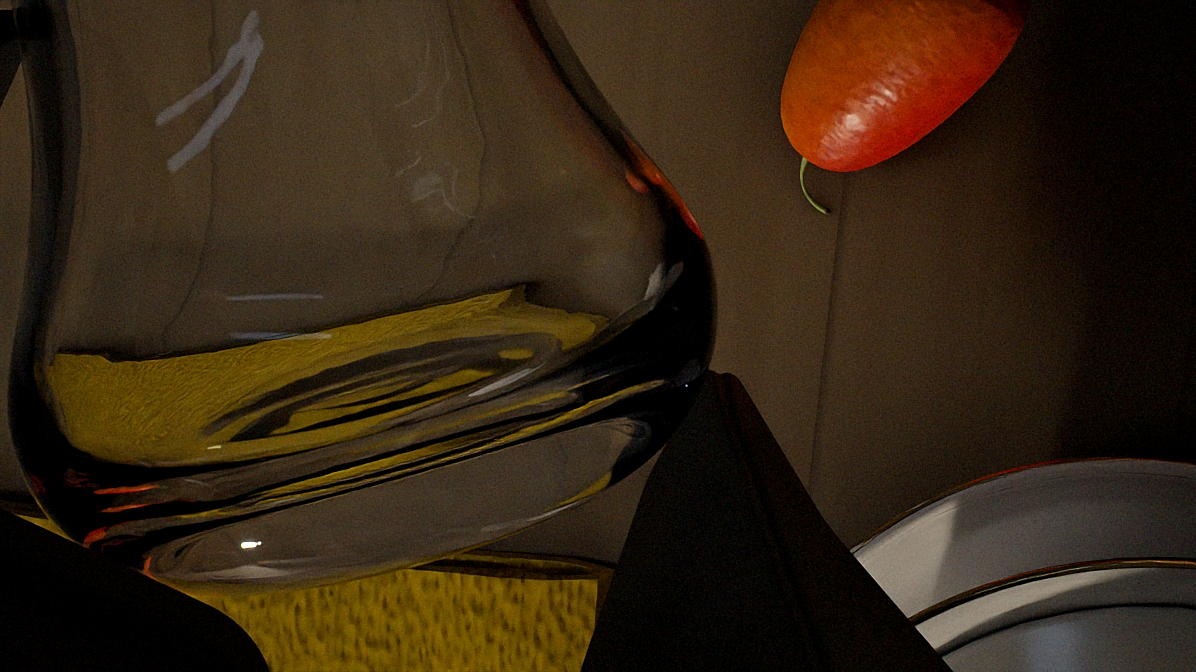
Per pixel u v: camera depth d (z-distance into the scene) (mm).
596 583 270
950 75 235
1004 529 248
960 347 264
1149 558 198
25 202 286
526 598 270
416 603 274
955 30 231
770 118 264
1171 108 254
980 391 264
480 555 278
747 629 126
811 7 260
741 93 264
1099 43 254
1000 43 235
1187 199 255
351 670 279
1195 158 254
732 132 265
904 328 265
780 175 265
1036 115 257
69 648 78
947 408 265
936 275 263
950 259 262
